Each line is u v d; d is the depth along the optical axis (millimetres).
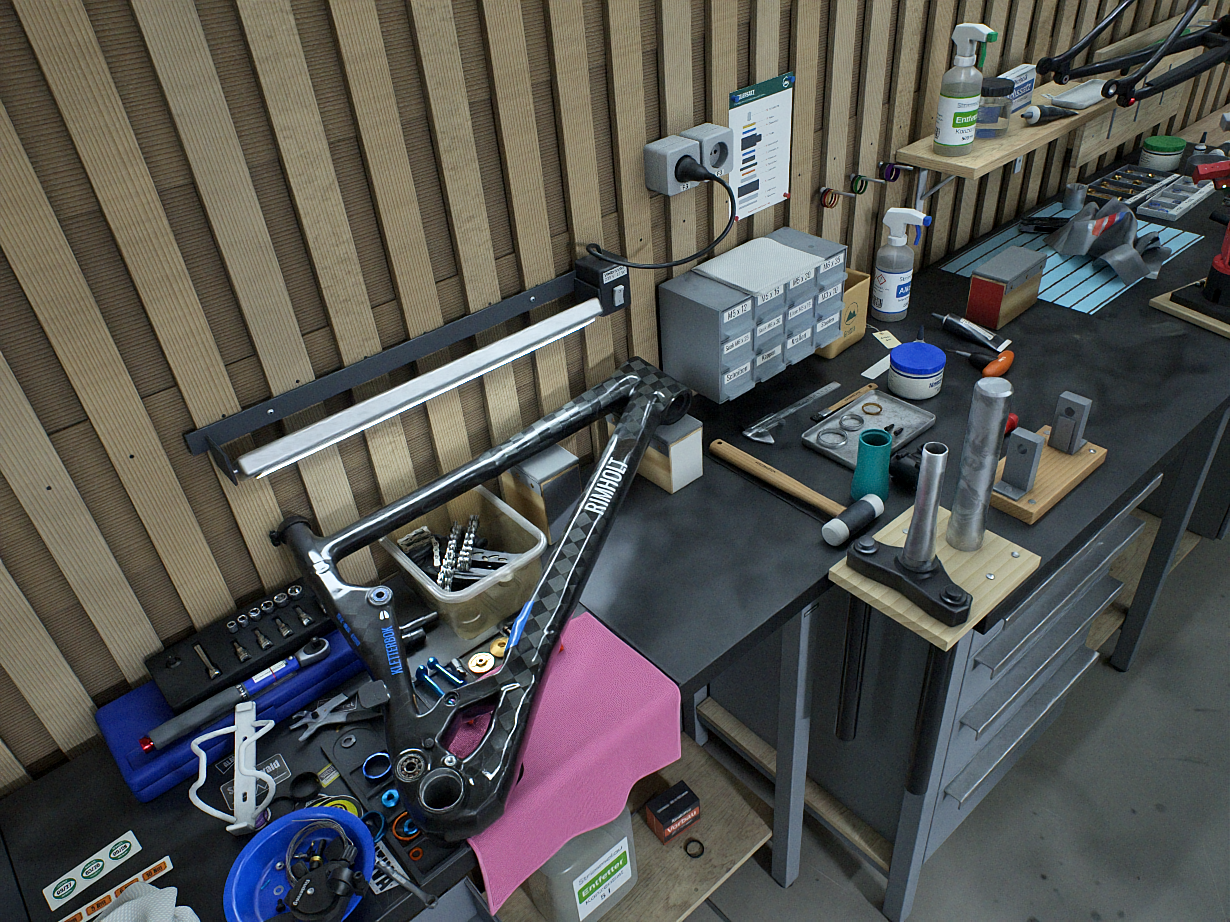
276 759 1088
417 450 1322
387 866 964
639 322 1489
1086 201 2219
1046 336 1731
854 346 1756
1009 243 2063
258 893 944
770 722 1882
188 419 1077
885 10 1568
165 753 1052
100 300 965
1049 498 1324
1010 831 1917
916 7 1619
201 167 958
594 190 1313
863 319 1744
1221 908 1766
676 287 1468
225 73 950
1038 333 1742
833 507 1342
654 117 1355
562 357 1408
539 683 1036
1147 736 2075
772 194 1573
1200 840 1875
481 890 1899
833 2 1487
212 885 967
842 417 1550
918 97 1760
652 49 1296
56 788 1081
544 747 1066
